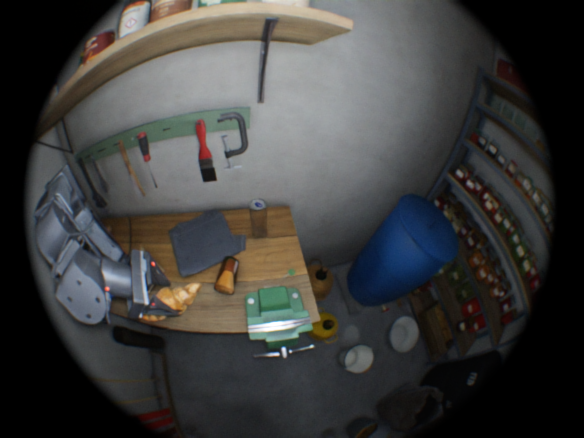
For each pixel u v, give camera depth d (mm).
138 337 476
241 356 807
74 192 134
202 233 581
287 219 692
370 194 841
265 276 504
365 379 664
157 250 495
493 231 419
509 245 308
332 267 1447
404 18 199
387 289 747
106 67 88
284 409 497
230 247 552
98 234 217
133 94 270
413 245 573
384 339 916
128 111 299
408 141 624
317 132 543
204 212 668
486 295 390
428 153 697
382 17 221
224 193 651
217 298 424
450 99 444
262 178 640
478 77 272
